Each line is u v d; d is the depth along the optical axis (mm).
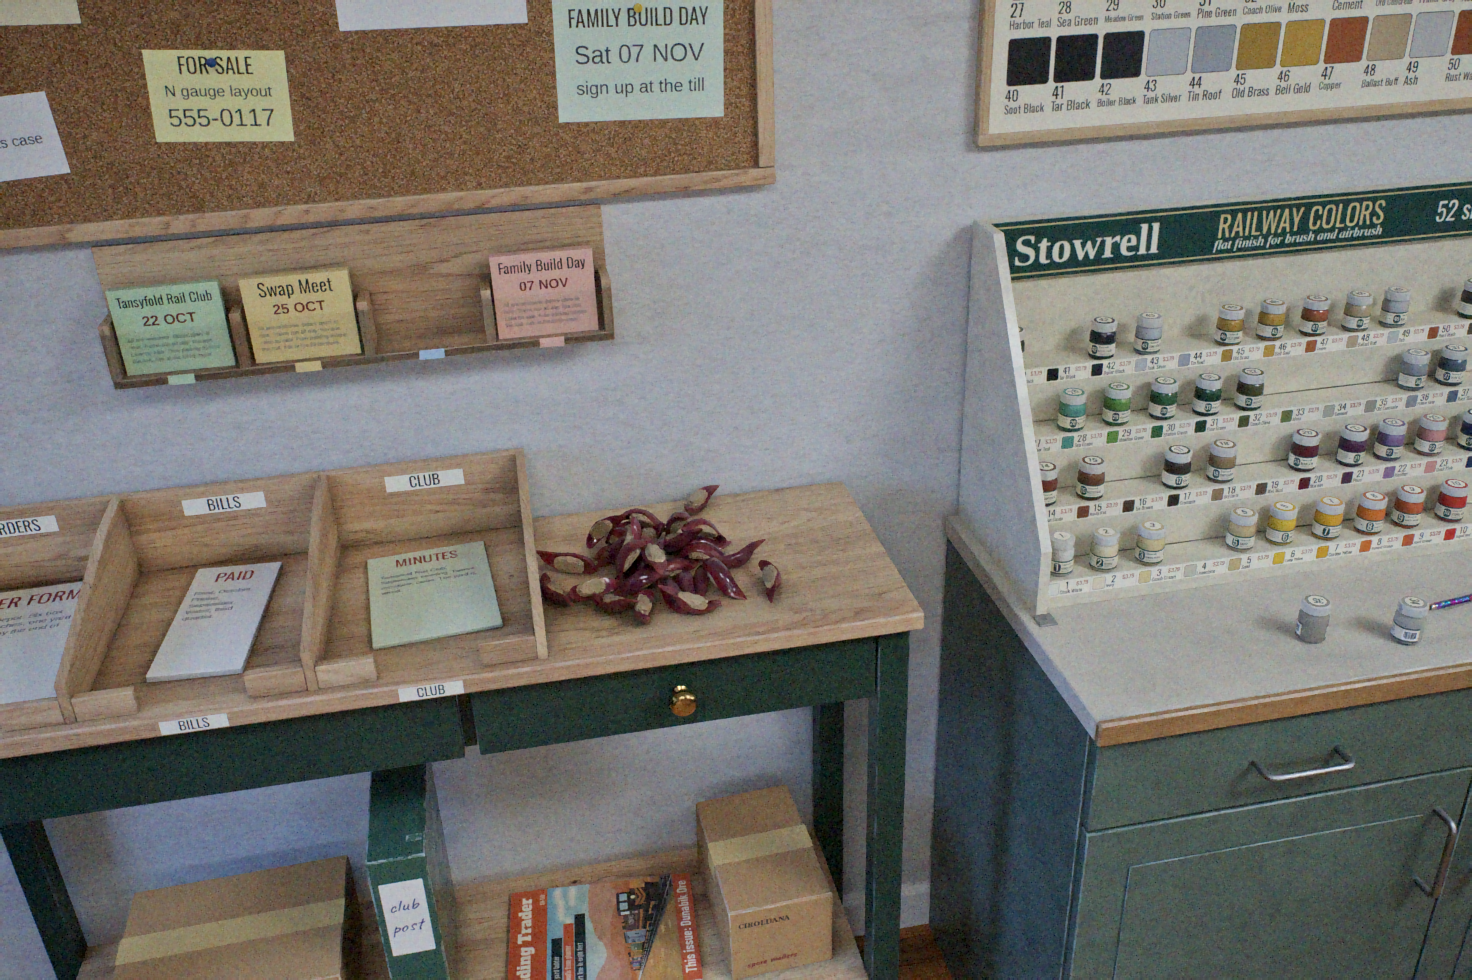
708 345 1696
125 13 1381
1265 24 1636
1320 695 1466
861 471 1827
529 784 1958
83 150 1433
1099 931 1590
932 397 1796
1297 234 1749
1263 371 1723
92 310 1523
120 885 1895
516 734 1486
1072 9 1579
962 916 2036
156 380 1515
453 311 1601
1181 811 1523
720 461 1776
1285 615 1605
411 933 1642
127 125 1431
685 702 1473
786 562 1609
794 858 1829
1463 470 1750
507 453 1670
